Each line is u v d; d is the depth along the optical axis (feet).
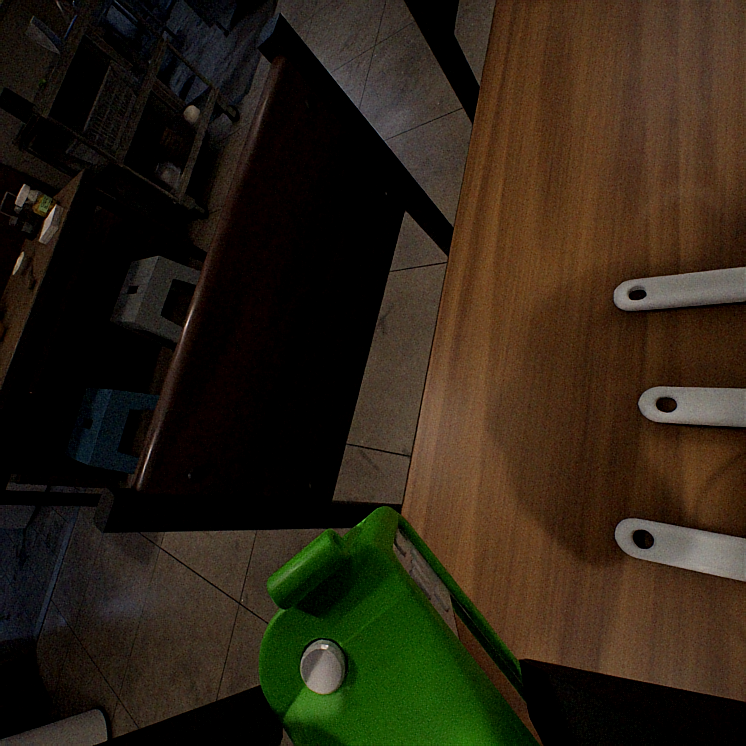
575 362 0.743
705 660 0.536
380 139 1.211
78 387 6.378
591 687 0.188
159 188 6.891
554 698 0.214
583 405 0.715
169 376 0.808
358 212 1.182
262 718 0.232
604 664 0.599
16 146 6.612
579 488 0.683
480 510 0.773
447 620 0.268
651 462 0.633
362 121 1.145
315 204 1.047
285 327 1.007
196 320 0.826
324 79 1.026
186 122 8.151
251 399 0.947
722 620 0.537
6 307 5.042
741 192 0.659
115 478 6.609
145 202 8.076
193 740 0.171
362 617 0.222
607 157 0.815
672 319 0.669
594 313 0.747
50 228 4.327
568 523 0.678
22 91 6.637
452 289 0.957
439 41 1.400
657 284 0.675
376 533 0.254
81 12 5.852
